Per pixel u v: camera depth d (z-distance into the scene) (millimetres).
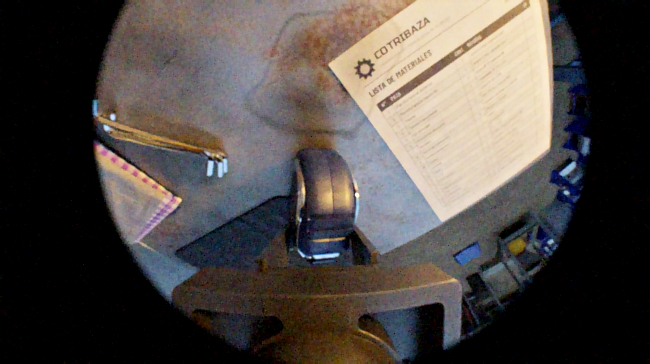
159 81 141
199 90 151
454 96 185
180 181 190
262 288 56
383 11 143
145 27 121
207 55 139
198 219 220
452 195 260
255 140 179
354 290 57
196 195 201
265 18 134
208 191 200
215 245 243
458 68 172
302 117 175
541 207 2238
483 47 165
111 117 140
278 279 64
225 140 175
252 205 218
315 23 141
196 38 132
